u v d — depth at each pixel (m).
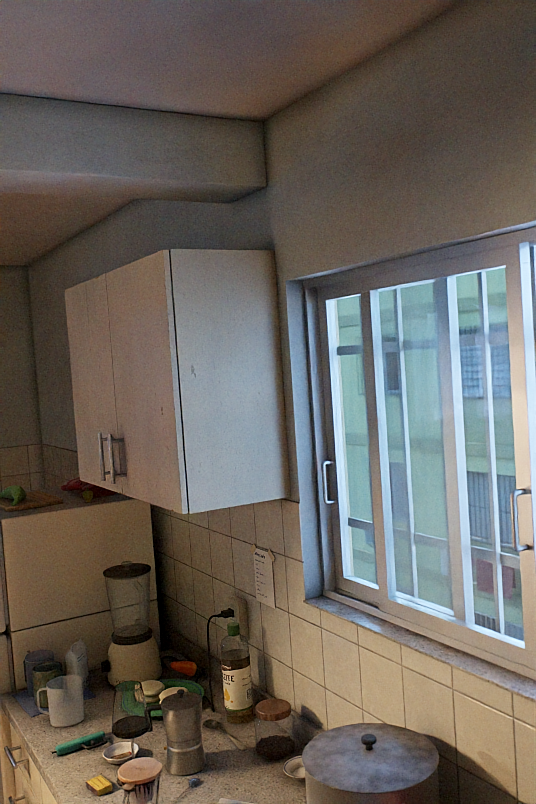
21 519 2.439
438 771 1.544
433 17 1.383
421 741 1.493
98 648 2.570
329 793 1.373
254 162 1.906
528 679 1.380
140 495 2.034
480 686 1.422
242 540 2.197
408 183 1.481
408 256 1.572
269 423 1.919
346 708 1.811
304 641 1.949
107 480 2.263
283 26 1.378
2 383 4.028
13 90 1.596
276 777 1.810
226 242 2.138
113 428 2.177
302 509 1.923
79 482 2.808
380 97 1.530
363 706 1.750
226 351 1.856
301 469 1.920
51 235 3.262
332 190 1.693
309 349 1.915
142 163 1.759
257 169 1.911
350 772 1.392
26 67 1.483
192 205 2.303
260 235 1.976
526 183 1.241
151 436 1.931
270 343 1.917
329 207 1.708
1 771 2.427
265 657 2.137
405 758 1.424
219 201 2.058
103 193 1.876
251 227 2.012
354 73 1.593
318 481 1.932
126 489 2.126
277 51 1.487
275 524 2.027
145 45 1.419
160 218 2.516
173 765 1.851
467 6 1.316
